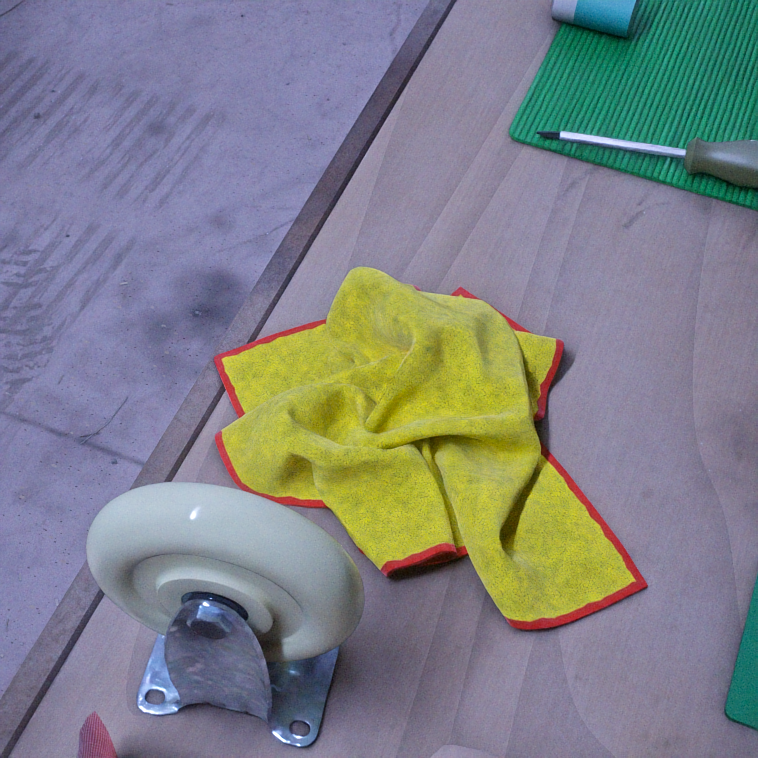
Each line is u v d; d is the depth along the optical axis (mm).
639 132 878
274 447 676
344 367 739
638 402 742
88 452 1777
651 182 853
